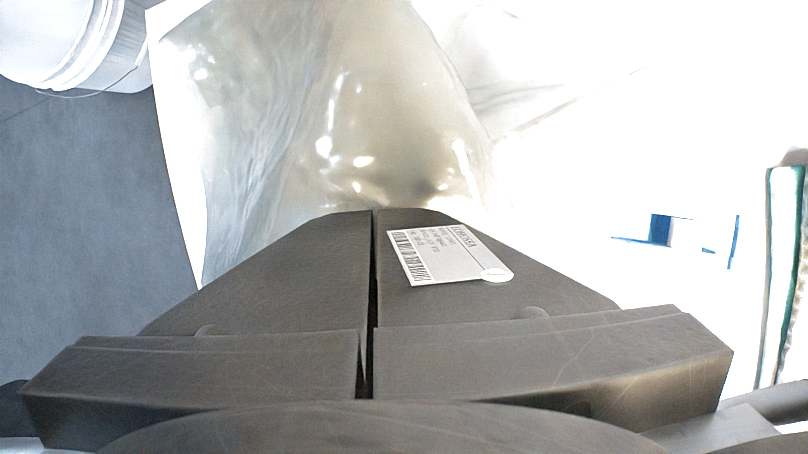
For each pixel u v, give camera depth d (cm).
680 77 19.6
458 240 9.0
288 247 9.2
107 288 107.7
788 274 19.2
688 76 19.6
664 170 20.4
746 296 20.9
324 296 6.9
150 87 99.3
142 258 105.7
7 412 85.5
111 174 103.1
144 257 105.6
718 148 20.0
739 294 20.9
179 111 21.3
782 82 19.1
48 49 80.3
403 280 7.3
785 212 18.8
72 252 107.1
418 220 10.5
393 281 7.3
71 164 103.5
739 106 19.5
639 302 21.4
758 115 19.5
